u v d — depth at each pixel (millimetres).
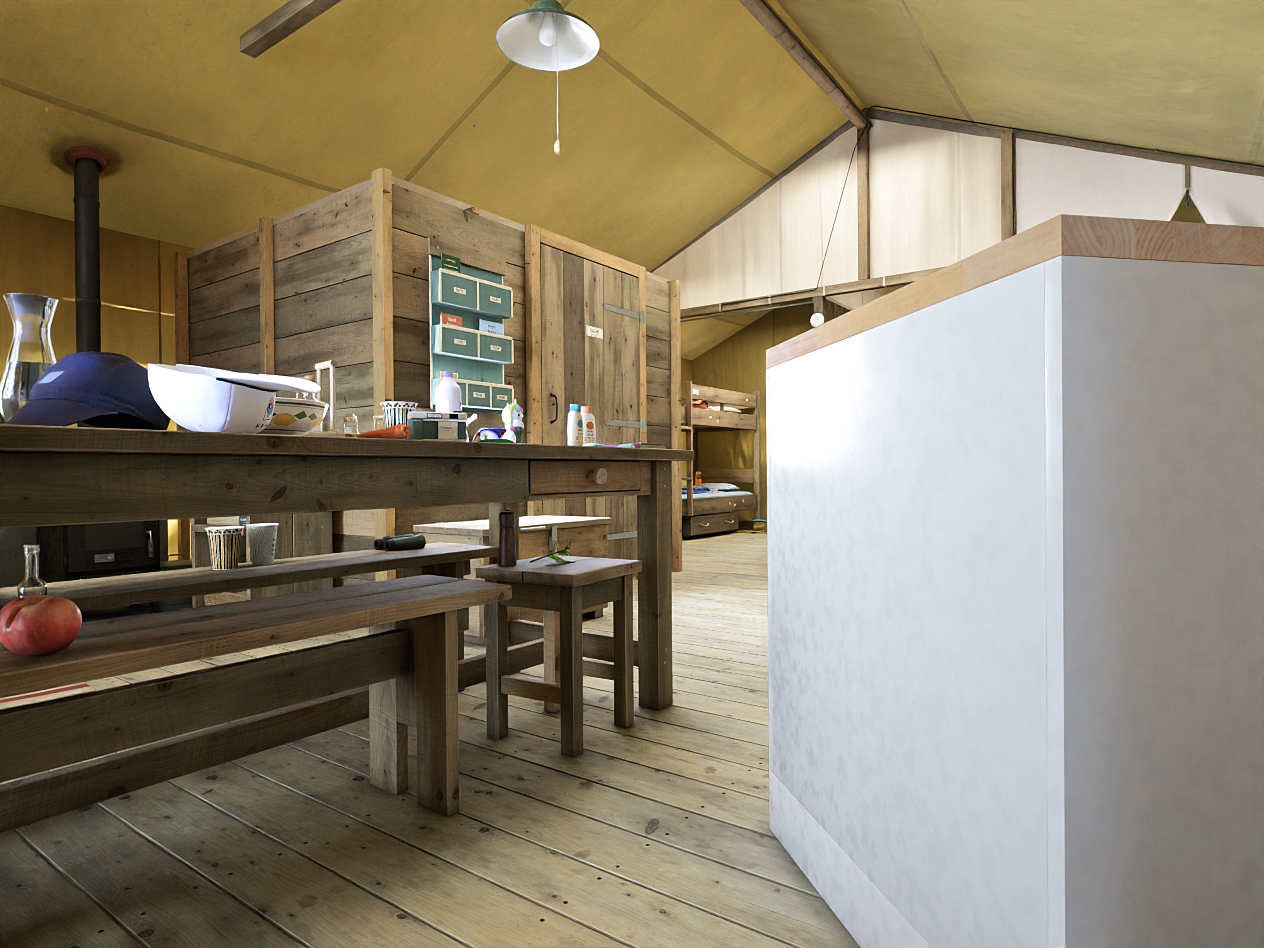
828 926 1121
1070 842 680
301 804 1551
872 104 5480
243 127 3810
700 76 4633
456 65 3925
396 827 1446
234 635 1142
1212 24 3008
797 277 5879
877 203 5530
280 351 3795
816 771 1213
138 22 3140
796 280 5886
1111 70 3640
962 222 5196
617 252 6208
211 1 3159
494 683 1916
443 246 3435
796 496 1284
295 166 4177
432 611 1441
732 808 1515
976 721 803
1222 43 3106
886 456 984
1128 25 3217
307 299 3643
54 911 1176
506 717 1939
